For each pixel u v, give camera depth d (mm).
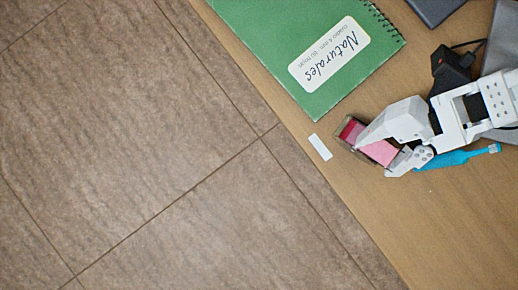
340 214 1735
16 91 1751
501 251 983
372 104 992
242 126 1744
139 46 1753
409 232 985
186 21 1755
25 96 1751
